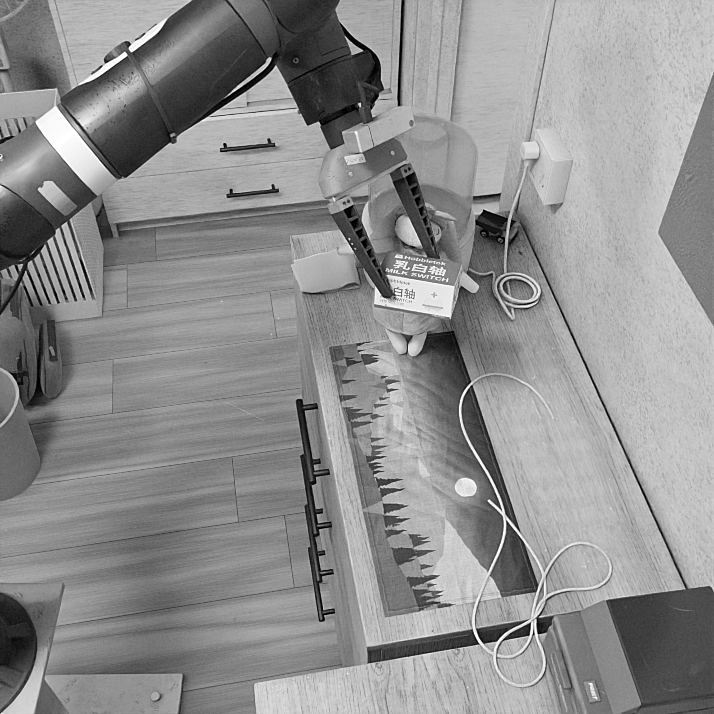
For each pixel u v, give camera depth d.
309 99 0.984
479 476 1.219
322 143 2.584
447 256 1.203
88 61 2.287
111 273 2.632
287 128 2.524
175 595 1.955
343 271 1.462
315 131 2.548
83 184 0.819
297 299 1.588
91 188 0.828
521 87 1.480
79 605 1.940
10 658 1.233
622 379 1.257
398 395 1.312
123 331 2.477
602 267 1.275
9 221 0.800
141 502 2.112
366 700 1.018
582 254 1.344
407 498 1.195
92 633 1.897
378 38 2.404
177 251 2.696
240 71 0.837
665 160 1.049
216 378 2.365
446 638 1.084
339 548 1.334
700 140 0.859
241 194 2.633
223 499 2.118
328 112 0.982
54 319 2.492
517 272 1.488
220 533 2.057
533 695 1.022
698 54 0.947
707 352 1.010
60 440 2.231
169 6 2.214
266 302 2.553
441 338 1.388
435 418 1.284
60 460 2.191
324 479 1.485
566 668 0.967
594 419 1.284
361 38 2.395
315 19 0.858
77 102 0.803
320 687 1.028
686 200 0.901
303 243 1.535
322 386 1.325
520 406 1.300
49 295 2.421
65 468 2.176
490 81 2.486
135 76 0.803
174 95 0.814
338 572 1.436
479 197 2.867
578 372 1.343
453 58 2.323
